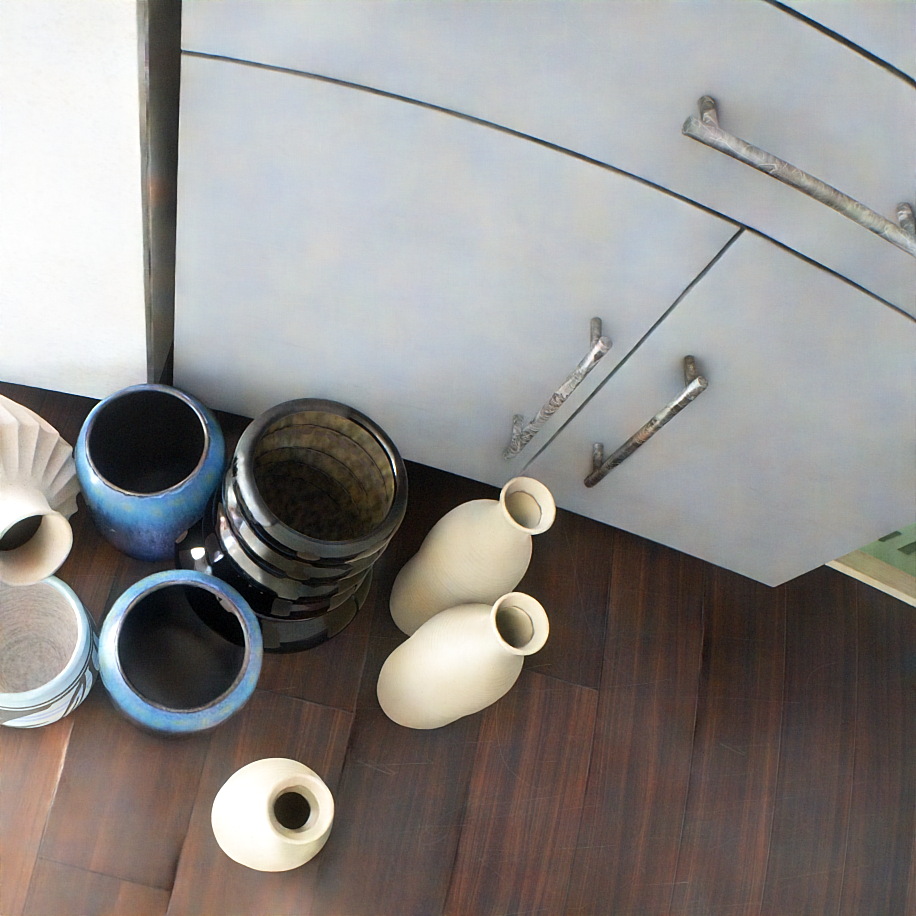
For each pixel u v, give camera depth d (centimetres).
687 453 64.2
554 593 90.9
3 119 44.9
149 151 48.0
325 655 88.6
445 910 84.3
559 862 85.5
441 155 42.3
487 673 64.0
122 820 84.9
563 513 92.8
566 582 91.2
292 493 83.7
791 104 29.0
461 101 37.7
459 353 62.1
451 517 68.9
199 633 86.1
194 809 85.3
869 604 93.0
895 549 82.0
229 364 73.2
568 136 37.5
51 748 85.9
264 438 66.0
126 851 84.4
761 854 86.3
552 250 47.2
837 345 44.1
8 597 84.0
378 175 45.5
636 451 66.9
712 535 76.0
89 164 48.2
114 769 85.8
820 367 46.9
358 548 59.4
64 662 86.4
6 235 57.6
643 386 57.8
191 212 53.5
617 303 49.9
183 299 64.7
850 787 88.2
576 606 90.7
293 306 62.1
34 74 40.6
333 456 68.4
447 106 38.4
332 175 46.6
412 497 92.3
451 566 69.1
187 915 83.4
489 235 47.9
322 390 73.6
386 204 48.0
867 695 90.6
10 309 68.3
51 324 69.6
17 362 77.7
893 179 29.9
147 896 83.6
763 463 60.9
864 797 88.1
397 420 75.2
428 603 77.0
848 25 23.1
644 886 85.3
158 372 80.6
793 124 30.1
